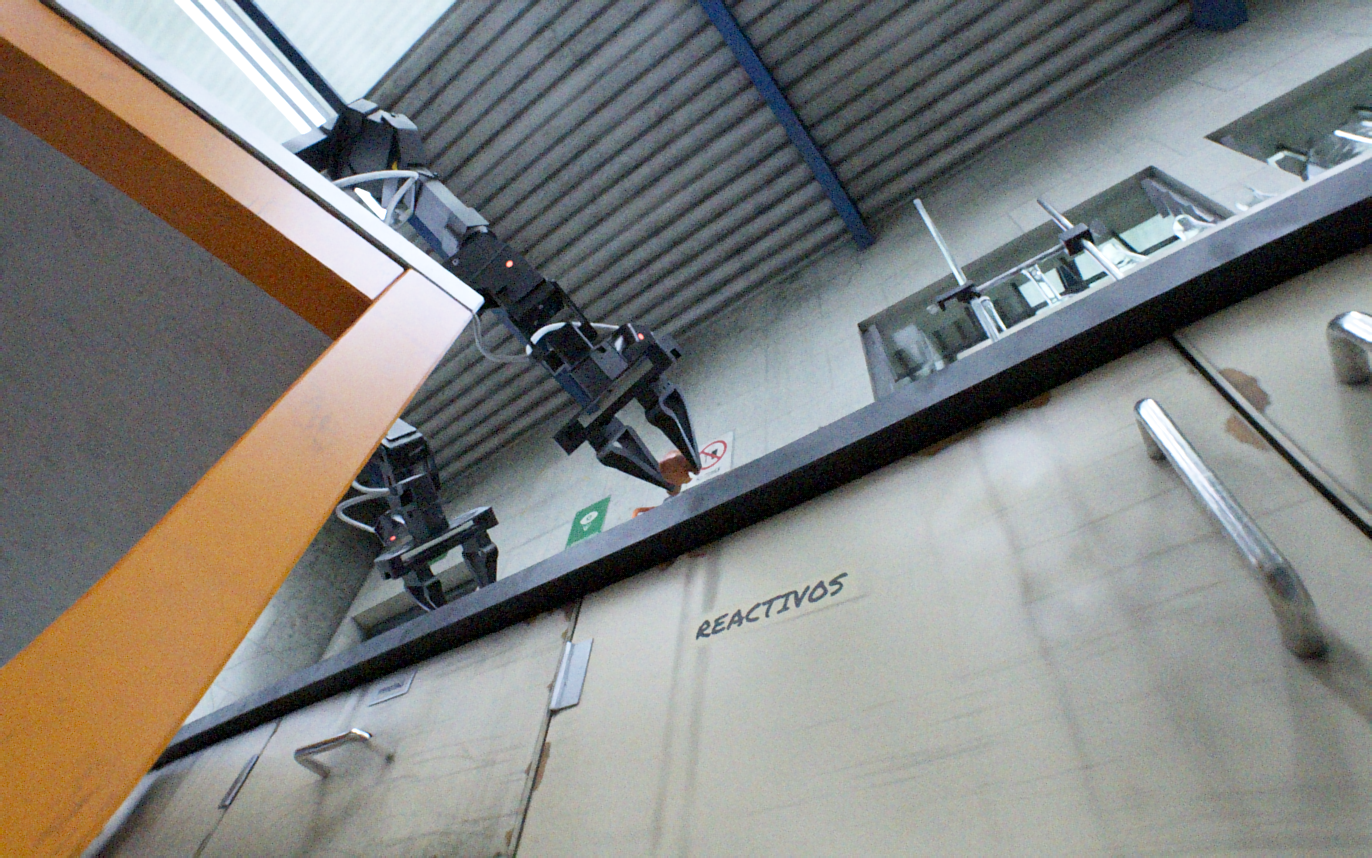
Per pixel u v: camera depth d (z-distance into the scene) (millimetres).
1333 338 231
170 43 2063
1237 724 190
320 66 2083
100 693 141
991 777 223
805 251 2361
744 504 414
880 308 1841
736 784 286
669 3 1929
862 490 376
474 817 371
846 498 380
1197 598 221
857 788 251
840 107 2086
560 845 318
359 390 244
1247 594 212
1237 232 303
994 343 362
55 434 403
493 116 2154
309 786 518
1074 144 1812
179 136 254
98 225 308
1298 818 169
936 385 368
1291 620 183
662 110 2118
